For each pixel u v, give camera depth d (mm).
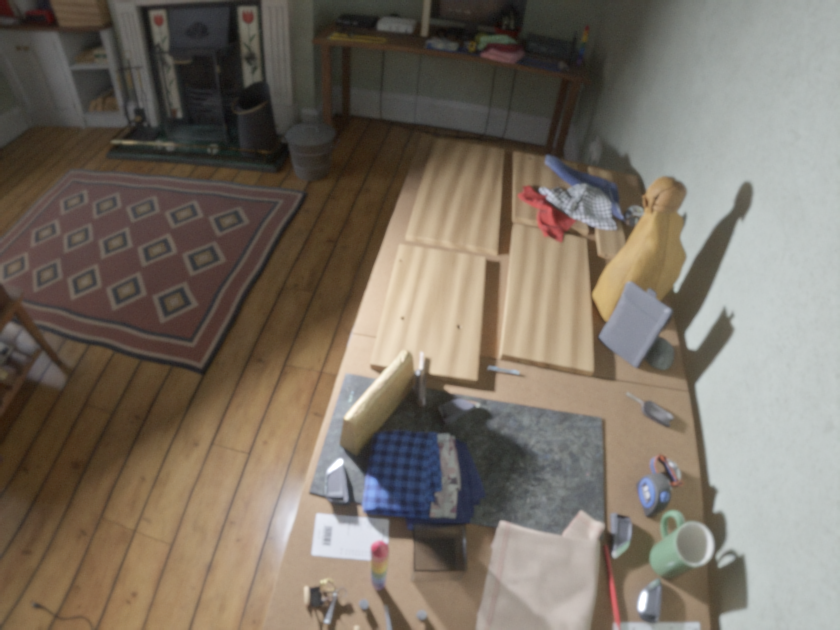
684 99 1283
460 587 733
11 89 2840
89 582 1238
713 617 719
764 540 653
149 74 2708
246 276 2155
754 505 711
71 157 2785
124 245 2234
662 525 783
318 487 826
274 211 2469
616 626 690
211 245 2272
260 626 1250
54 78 2753
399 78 2998
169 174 2664
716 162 1068
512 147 3107
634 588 735
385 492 805
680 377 1047
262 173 2706
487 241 1265
